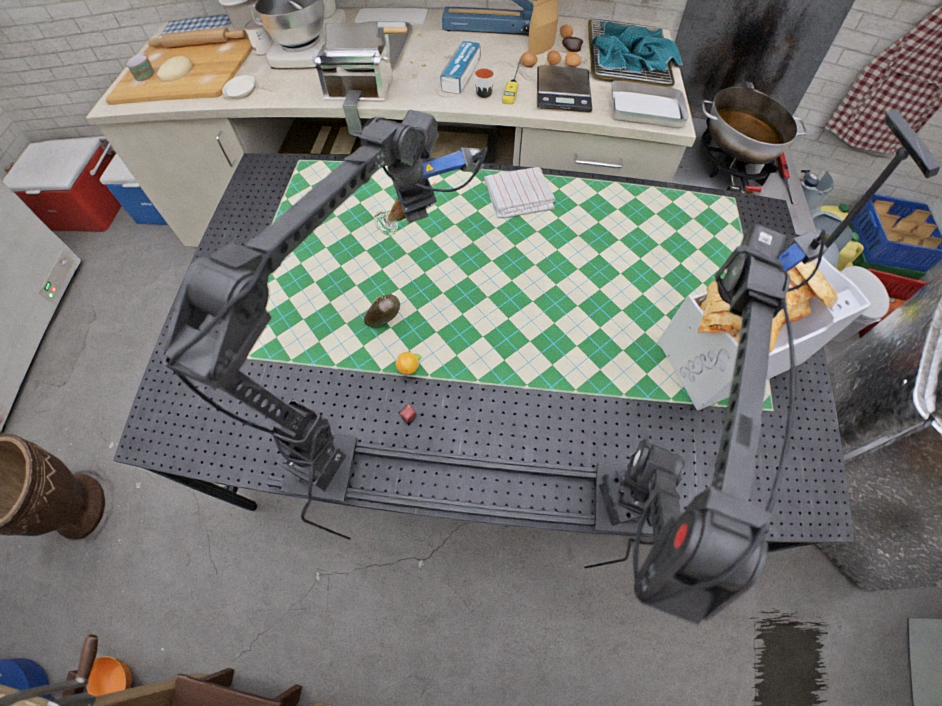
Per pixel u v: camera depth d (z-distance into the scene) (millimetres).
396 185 938
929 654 1329
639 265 1266
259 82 1445
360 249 1295
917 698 1324
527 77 1425
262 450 1051
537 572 1628
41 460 1393
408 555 1657
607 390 1110
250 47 1525
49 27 1691
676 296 1223
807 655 1451
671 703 1414
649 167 1463
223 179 1711
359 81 1407
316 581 1613
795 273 898
